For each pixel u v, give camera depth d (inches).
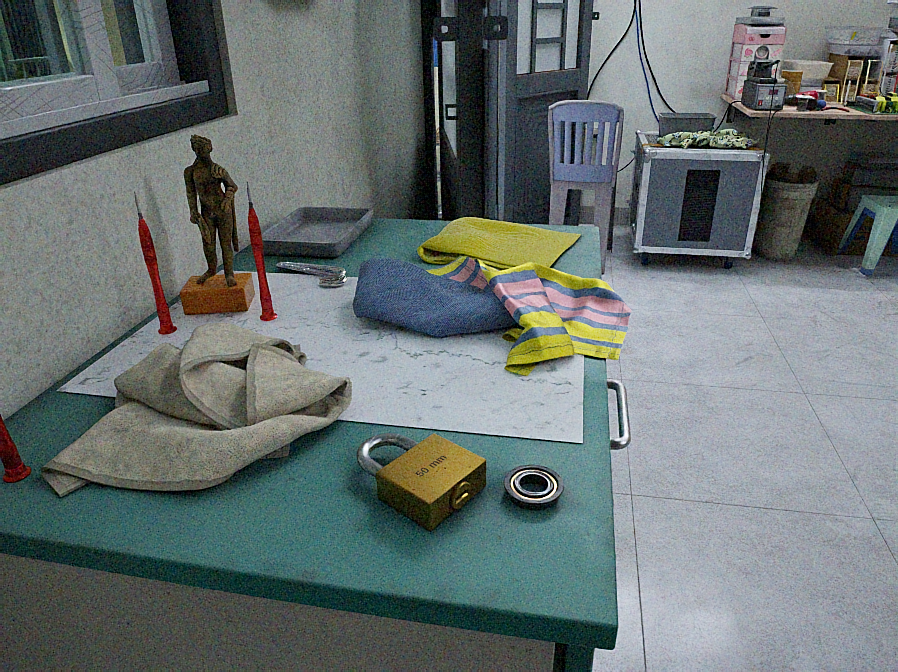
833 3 121.06
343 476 15.33
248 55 30.02
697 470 69.57
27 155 18.61
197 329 19.30
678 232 117.26
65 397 18.74
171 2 26.61
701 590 55.12
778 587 55.12
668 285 116.01
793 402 81.03
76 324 20.54
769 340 96.24
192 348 17.49
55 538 13.59
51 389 19.16
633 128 138.48
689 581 56.04
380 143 51.29
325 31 38.77
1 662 16.83
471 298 22.54
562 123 128.21
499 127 116.40
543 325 20.31
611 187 115.16
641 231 118.42
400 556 13.03
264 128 32.13
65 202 19.71
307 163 37.62
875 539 59.73
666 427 76.86
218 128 27.98
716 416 78.67
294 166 35.91
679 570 57.18
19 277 18.20
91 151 21.15
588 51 126.04
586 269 27.15
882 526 61.20
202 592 13.63
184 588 13.69
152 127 24.17
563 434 16.60
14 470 15.25
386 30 50.69
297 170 36.33
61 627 15.40
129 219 22.71
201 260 27.44
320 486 15.02
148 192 23.64
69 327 20.25
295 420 16.19
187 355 17.05
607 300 23.44
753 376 86.97
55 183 19.26
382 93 50.87
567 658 13.60
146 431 15.87
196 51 27.35
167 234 24.96
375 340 21.56
